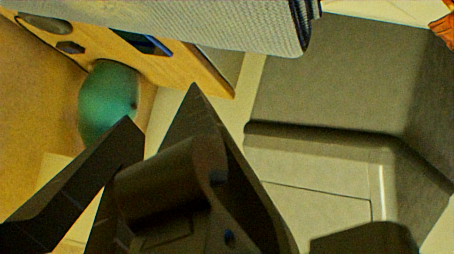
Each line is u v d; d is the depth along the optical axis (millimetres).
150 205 105
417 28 943
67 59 1230
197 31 498
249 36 474
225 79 1151
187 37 521
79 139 1357
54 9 530
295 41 479
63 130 1287
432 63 990
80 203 154
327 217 1095
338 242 83
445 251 1461
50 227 143
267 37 470
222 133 156
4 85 1069
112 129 172
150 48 957
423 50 949
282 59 1100
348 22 1023
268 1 400
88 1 482
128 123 178
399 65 951
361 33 1003
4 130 1103
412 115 969
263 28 452
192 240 99
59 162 1083
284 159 1077
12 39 1055
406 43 949
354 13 580
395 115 945
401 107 945
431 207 1142
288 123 1069
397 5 524
